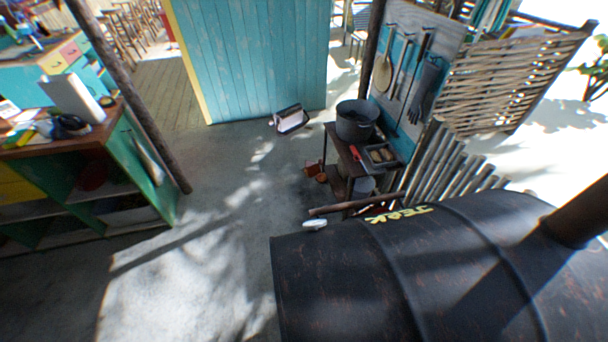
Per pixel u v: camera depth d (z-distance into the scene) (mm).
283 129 2786
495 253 584
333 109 3192
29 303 1553
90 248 1820
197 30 2217
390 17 1425
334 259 590
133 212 1747
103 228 1806
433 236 631
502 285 544
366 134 1704
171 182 2061
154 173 1676
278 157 2528
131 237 1882
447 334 496
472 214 694
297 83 2830
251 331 1432
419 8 1184
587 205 539
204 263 1729
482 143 2663
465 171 1174
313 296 522
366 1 4681
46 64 2254
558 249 597
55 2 3349
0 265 1734
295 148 2629
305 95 2966
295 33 2451
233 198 2146
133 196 1999
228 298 1562
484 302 525
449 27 1032
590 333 538
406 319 500
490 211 698
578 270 572
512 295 536
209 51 2365
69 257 1771
